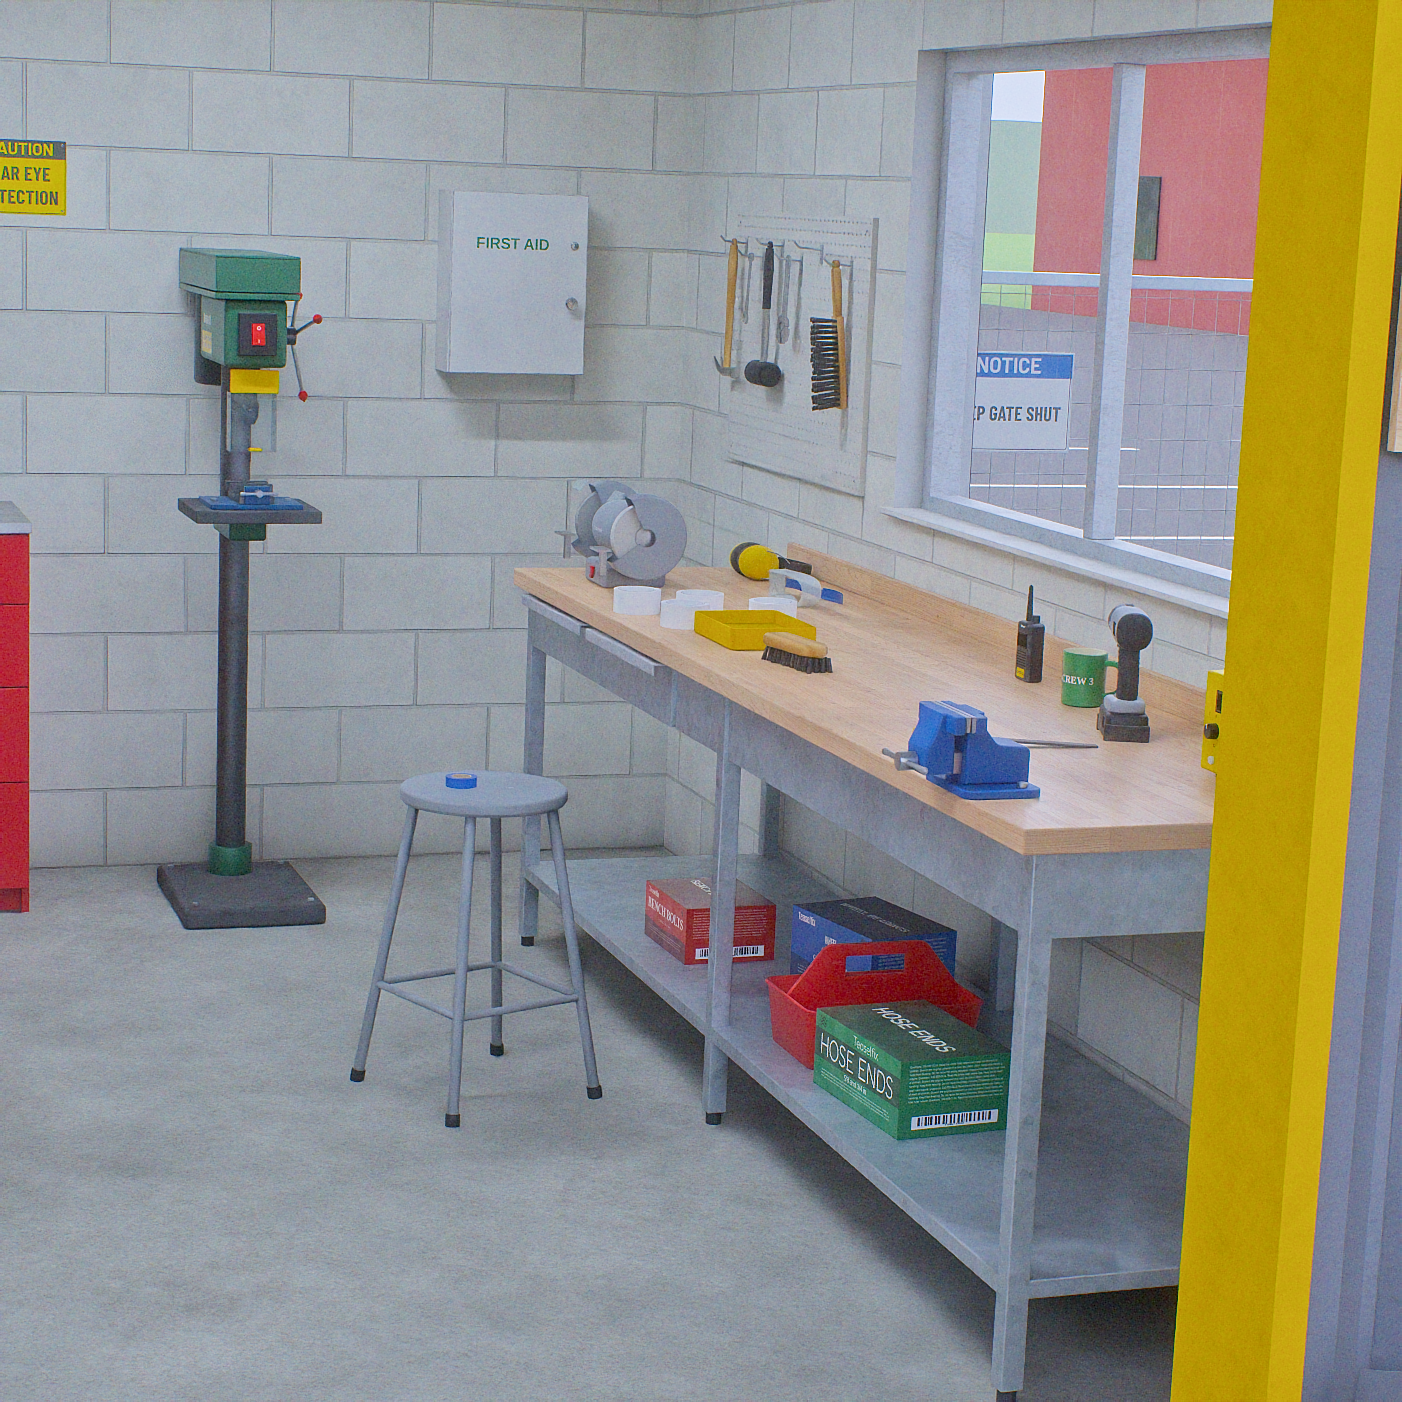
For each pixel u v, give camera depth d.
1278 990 3.099
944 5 6.091
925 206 6.296
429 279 7.496
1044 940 4.239
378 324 7.474
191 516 6.831
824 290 6.727
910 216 6.289
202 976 6.517
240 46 7.236
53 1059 5.868
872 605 6.389
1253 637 3.135
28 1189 5.119
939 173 6.293
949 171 6.251
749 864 6.946
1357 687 3.015
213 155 7.263
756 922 6.058
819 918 5.822
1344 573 2.986
